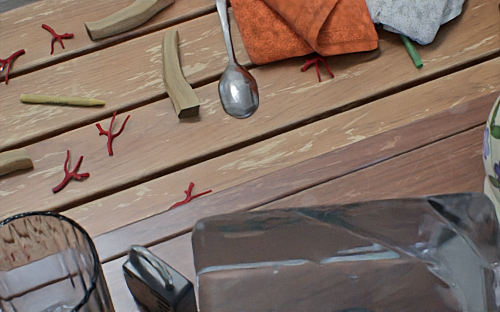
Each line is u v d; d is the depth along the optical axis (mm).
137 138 1046
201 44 1105
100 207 1007
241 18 1081
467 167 653
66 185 1020
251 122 1053
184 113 1048
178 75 1062
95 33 1099
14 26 1122
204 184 1018
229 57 1090
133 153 1037
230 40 1104
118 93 1075
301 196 645
